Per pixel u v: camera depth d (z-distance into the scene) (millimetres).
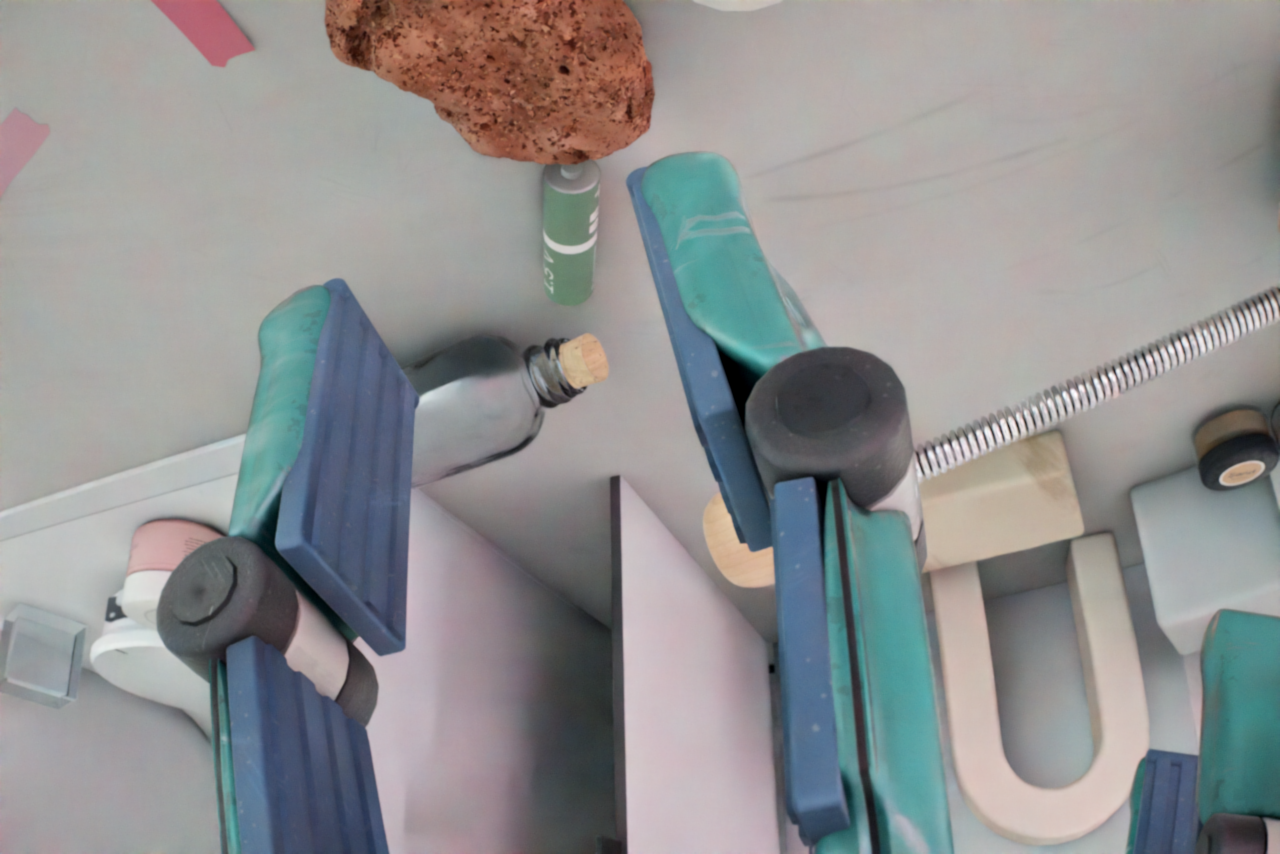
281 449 110
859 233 290
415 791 374
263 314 316
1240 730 130
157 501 425
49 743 615
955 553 452
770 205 280
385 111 244
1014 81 236
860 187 273
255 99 236
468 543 456
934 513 413
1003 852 501
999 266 303
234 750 87
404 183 267
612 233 289
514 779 447
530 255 297
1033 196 274
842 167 266
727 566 261
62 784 616
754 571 259
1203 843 118
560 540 475
